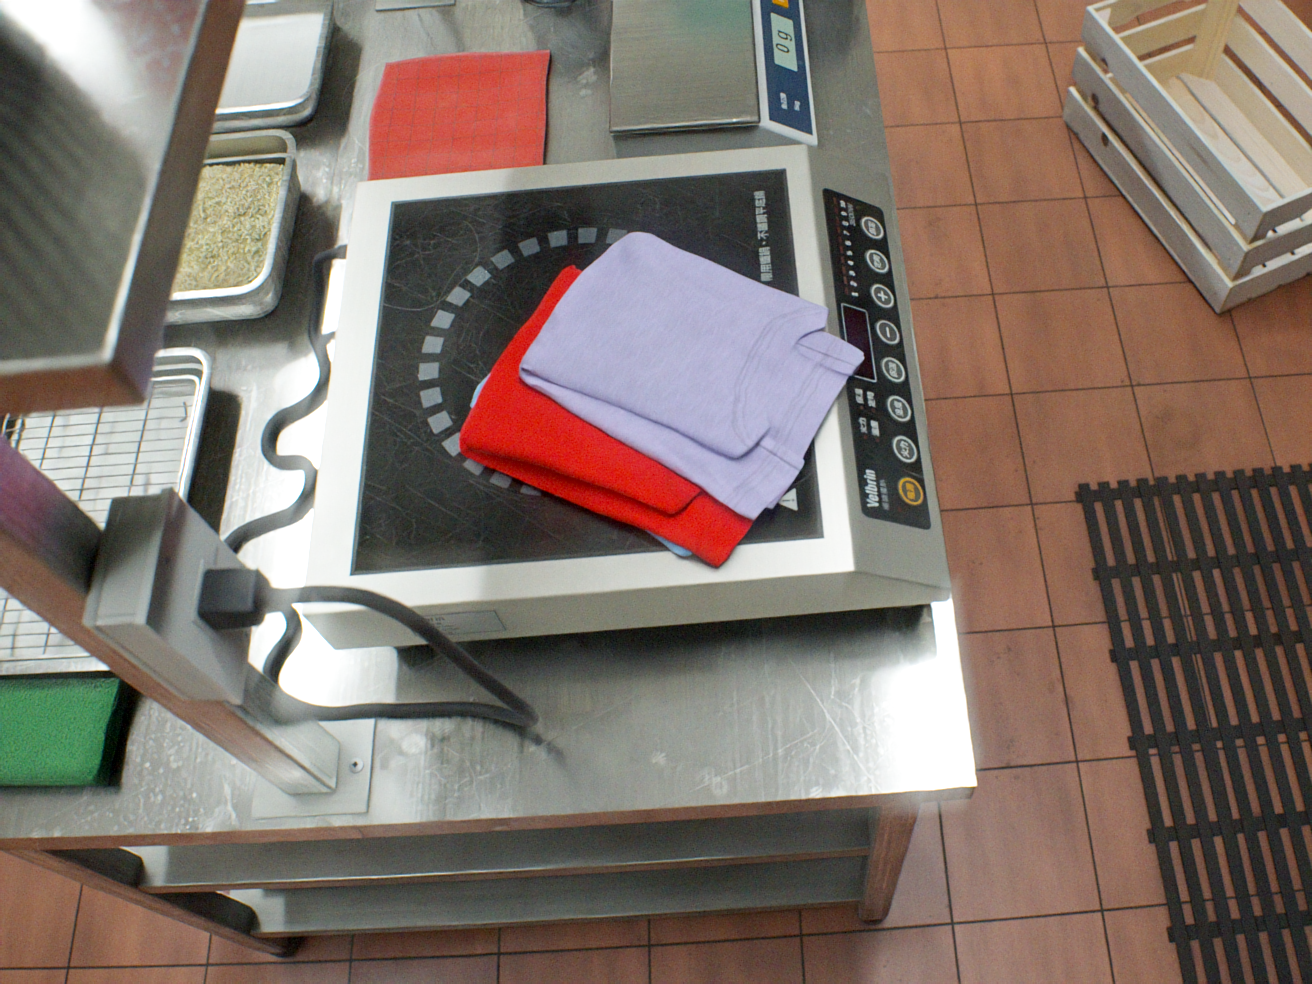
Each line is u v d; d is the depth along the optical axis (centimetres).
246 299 110.9
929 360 205.9
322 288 111.4
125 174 43.9
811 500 89.5
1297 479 191.7
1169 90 233.5
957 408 201.1
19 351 40.0
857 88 127.7
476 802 91.6
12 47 47.7
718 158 106.6
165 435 108.6
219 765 93.3
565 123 126.4
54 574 57.5
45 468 107.2
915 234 219.5
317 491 91.1
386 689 96.2
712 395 90.5
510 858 122.3
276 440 108.1
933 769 91.9
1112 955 158.2
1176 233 210.4
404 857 122.5
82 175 43.9
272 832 91.7
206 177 118.8
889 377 98.0
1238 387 201.6
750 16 124.8
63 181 43.8
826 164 107.3
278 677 96.9
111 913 163.7
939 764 92.1
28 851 105.1
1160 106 200.1
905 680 95.5
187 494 101.6
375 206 105.1
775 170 105.7
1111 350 205.9
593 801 91.4
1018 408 200.7
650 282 95.8
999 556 187.6
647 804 91.2
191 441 104.2
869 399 95.7
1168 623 181.3
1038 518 190.6
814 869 148.8
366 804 91.3
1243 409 199.4
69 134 45.0
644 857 122.1
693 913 147.3
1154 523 188.6
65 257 42.0
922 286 213.7
